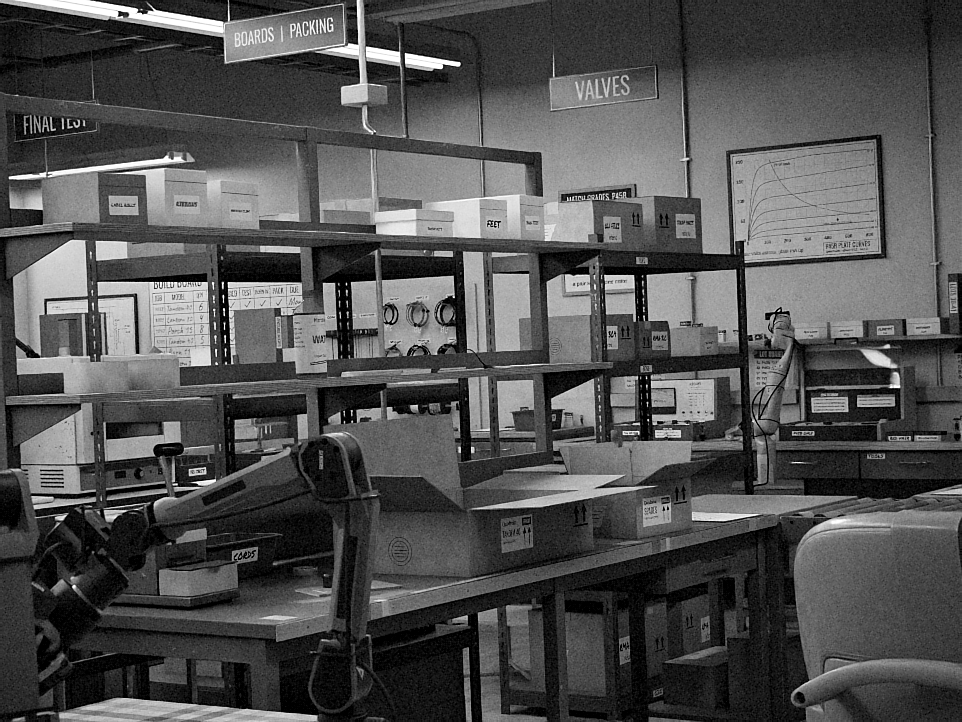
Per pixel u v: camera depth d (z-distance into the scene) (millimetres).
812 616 2767
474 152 6097
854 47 9956
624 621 7430
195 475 8283
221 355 5411
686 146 10504
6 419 4461
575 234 7331
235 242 5038
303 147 5409
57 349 8554
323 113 11948
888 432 9163
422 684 6245
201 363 9339
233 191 4796
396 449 5169
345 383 5117
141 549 2440
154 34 9354
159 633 4212
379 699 6047
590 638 7330
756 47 10270
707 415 10135
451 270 6362
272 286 12212
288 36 7461
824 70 10054
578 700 7279
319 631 4114
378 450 5101
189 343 12629
